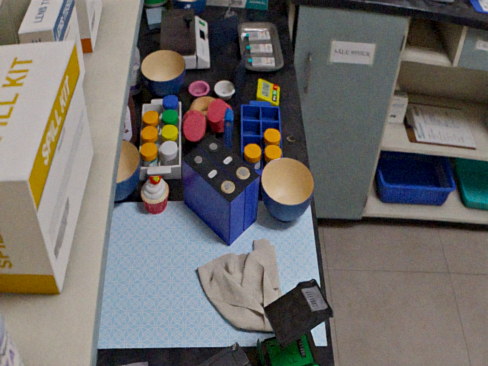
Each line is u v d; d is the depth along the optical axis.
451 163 2.528
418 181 2.446
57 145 0.561
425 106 2.226
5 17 0.730
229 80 1.494
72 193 0.631
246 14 1.661
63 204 0.599
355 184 2.188
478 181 2.482
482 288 2.324
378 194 2.395
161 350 1.102
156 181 1.205
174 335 1.117
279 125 1.364
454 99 2.278
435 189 2.280
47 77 0.552
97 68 0.801
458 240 2.439
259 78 1.504
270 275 1.173
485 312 2.267
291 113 1.440
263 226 1.253
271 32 1.607
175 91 1.397
